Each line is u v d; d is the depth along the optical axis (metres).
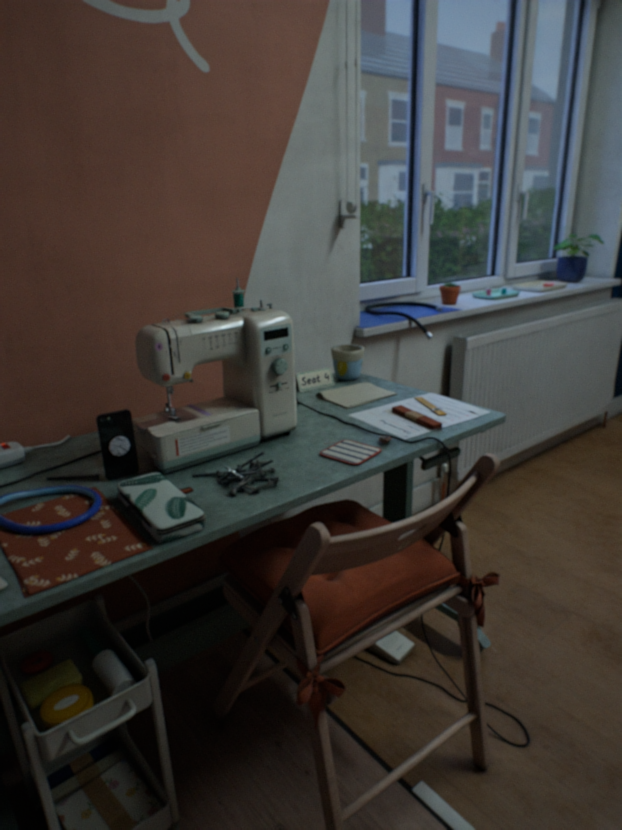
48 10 1.199
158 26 1.342
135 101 1.352
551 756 1.362
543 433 2.824
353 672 1.628
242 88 1.510
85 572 0.845
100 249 1.388
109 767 1.260
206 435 1.186
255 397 1.260
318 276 1.827
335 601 1.068
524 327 2.474
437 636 1.756
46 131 1.253
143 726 1.472
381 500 2.316
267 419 1.281
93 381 1.459
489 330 2.368
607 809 1.238
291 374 1.292
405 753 1.381
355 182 1.825
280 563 1.175
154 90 1.373
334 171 1.763
